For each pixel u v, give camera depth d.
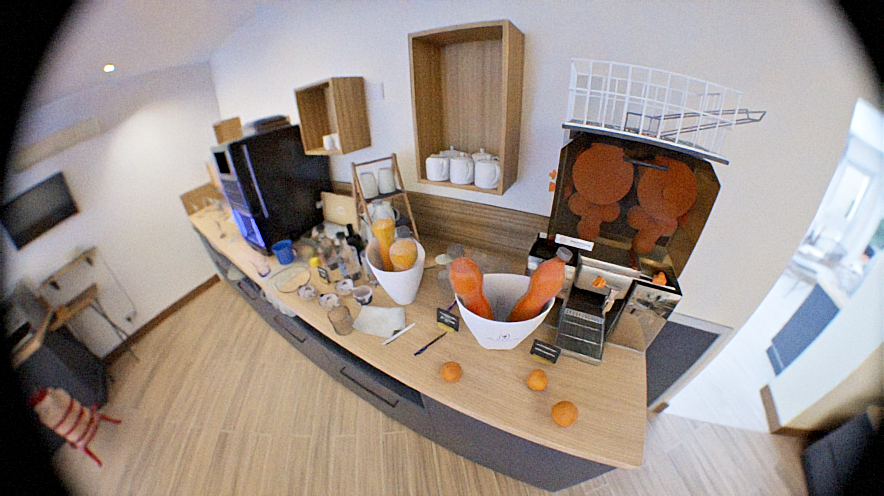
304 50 1.101
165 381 1.282
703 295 0.815
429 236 1.371
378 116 1.139
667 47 0.501
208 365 1.513
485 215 1.140
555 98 0.768
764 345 1.414
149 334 1.638
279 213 1.229
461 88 0.887
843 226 1.710
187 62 1.400
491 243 1.204
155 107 1.331
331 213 1.443
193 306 2.066
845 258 1.762
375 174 1.349
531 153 0.917
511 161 0.868
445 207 1.221
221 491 0.794
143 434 0.865
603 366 0.703
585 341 0.792
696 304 0.848
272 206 1.179
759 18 0.283
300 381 1.537
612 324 0.735
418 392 0.921
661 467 0.944
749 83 0.409
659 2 0.434
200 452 0.942
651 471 0.943
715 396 1.206
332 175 1.530
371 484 1.027
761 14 0.272
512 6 0.646
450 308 0.940
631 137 0.466
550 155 0.886
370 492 0.989
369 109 1.140
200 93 1.692
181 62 1.330
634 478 0.938
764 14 0.265
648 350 1.074
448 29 0.624
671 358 1.022
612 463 0.468
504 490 1.009
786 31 0.247
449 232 1.291
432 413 0.848
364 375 0.994
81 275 0.968
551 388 0.663
